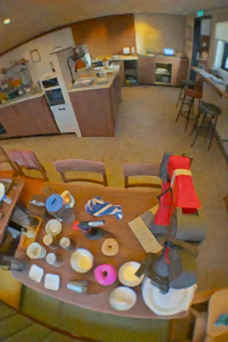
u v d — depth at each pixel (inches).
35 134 105.27
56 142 97.40
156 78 147.24
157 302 13.09
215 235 45.39
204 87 85.46
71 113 81.36
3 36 60.77
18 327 17.69
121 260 24.35
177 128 88.52
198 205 10.43
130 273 22.50
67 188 36.58
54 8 45.37
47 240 25.71
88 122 85.06
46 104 79.30
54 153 90.32
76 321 23.98
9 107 83.07
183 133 84.71
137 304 18.60
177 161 14.67
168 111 103.01
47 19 64.47
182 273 7.63
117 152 81.99
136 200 31.72
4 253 53.20
